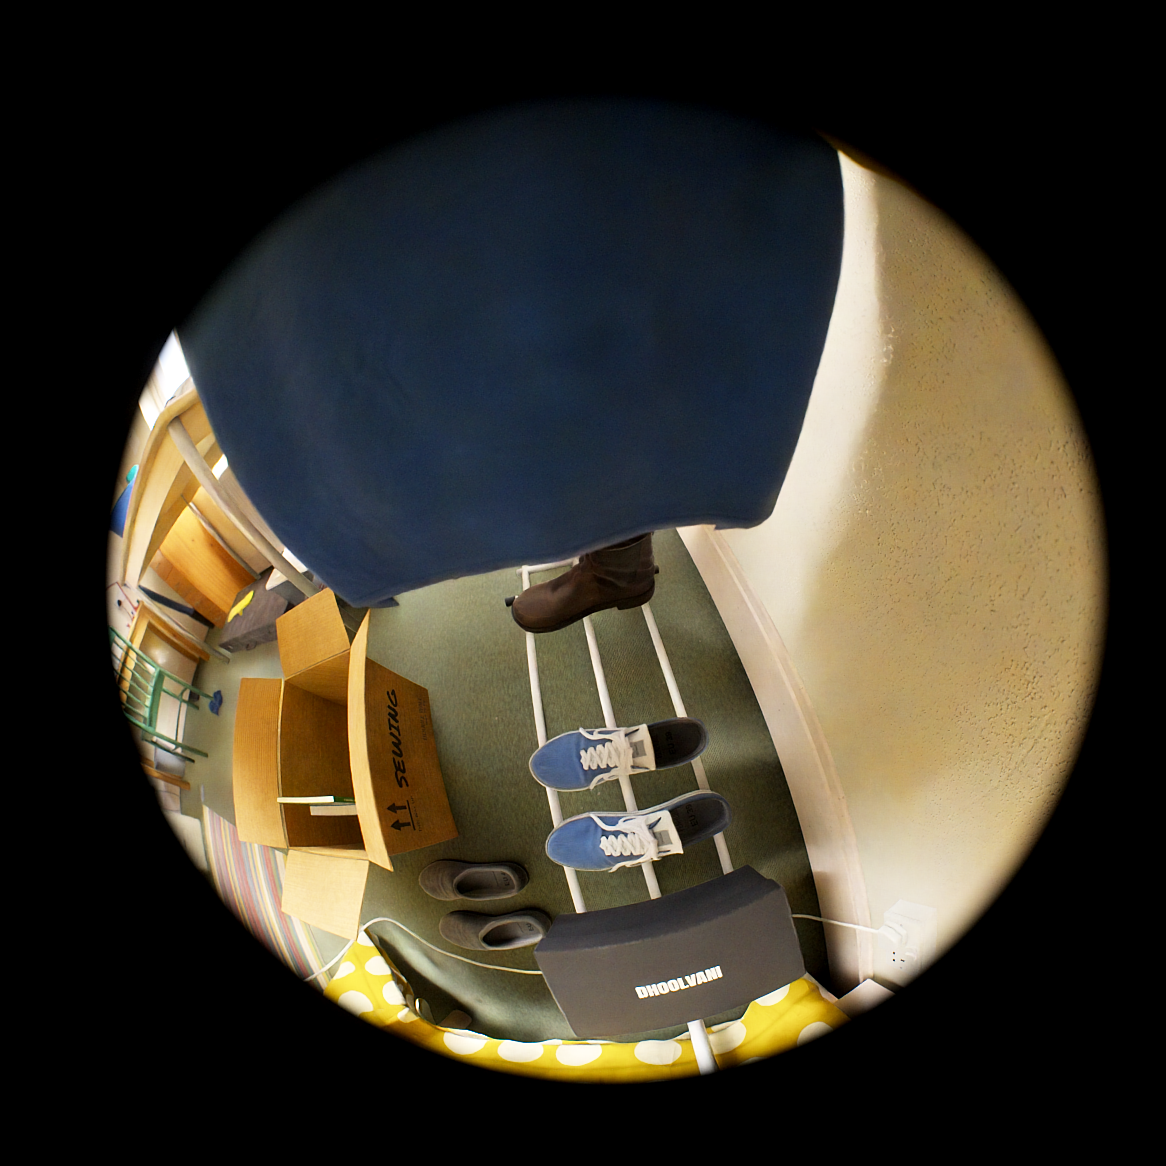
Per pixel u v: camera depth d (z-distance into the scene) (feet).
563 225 0.181
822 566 1.097
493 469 0.517
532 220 0.169
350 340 0.229
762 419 0.538
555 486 0.571
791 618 1.405
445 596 2.556
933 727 0.490
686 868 1.169
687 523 0.864
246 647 2.033
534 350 0.343
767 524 1.465
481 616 2.398
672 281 0.291
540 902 1.043
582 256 0.227
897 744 0.651
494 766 1.648
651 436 0.576
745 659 1.931
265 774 0.623
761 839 1.209
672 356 0.424
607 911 0.753
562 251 0.217
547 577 2.607
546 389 0.400
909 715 0.616
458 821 1.379
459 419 0.421
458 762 1.652
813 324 0.314
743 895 0.596
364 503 0.486
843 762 0.971
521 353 0.346
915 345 0.312
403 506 0.524
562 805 1.491
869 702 0.844
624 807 1.470
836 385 0.700
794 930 0.380
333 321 0.185
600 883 1.144
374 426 0.367
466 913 0.888
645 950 0.449
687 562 2.607
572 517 0.662
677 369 0.452
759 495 0.726
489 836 1.332
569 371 0.381
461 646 2.228
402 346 0.285
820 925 0.612
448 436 0.444
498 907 0.987
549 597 1.687
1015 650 0.209
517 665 2.114
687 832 0.965
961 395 0.251
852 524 0.866
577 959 0.425
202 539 1.641
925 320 0.226
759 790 1.426
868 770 0.788
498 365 0.358
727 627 2.160
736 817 1.340
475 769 1.628
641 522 0.811
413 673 2.078
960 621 0.426
